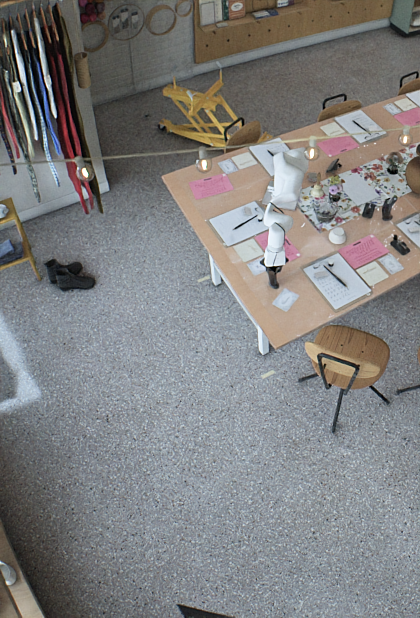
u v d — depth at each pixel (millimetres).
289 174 2901
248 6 5555
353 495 2815
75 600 1929
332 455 2989
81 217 3949
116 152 4569
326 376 2950
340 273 3108
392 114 4348
